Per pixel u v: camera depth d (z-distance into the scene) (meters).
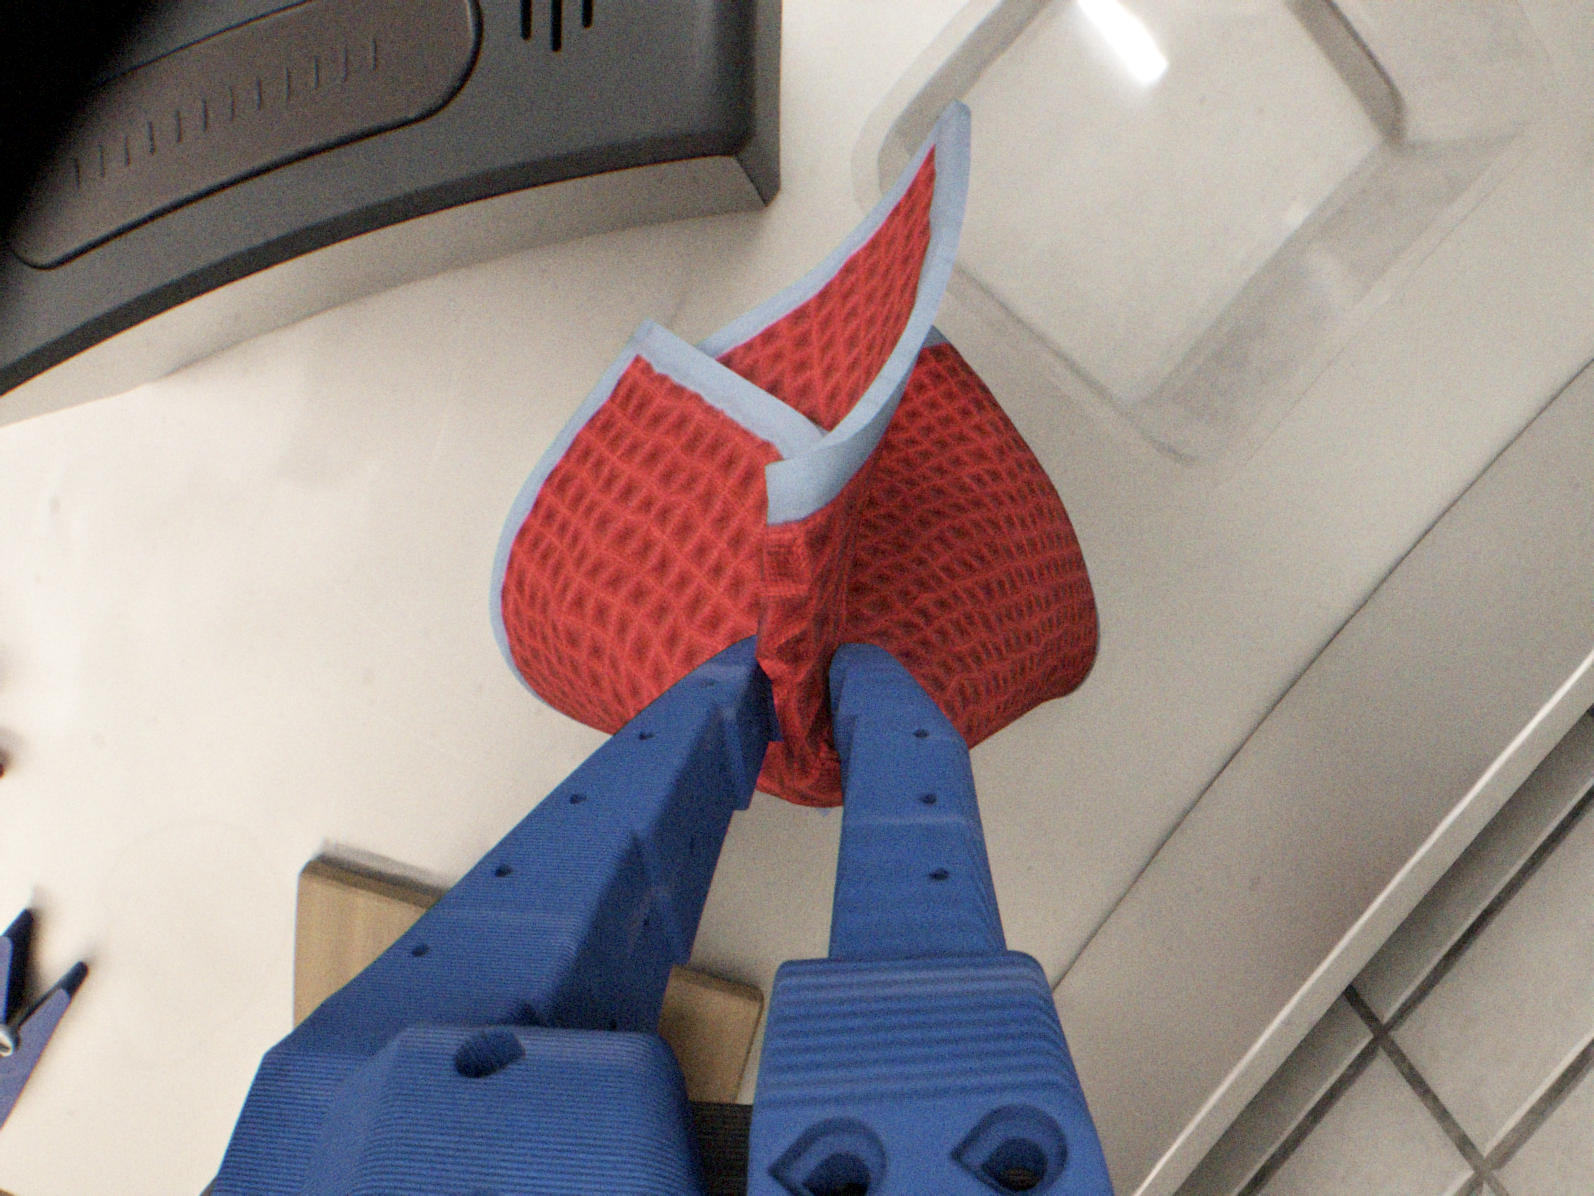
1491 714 0.218
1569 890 0.228
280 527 0.096
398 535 0.116
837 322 0.094
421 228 0.062
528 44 0.052
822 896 0.228
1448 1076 0.230
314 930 0.136
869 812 0.074
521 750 0.159
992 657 0.147
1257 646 0.256
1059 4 0.128
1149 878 0.276
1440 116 0.180
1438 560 0.251
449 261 0.086
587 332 0.120
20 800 0.068
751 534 0.096
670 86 0.067
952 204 0.077
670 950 0.074
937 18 0.118
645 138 0.069
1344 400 0.222
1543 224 0.212
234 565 0.092
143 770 0.093
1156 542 0.222
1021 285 0.166
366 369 0.093
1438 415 0.237
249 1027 0.137
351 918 0.142
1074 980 0.282
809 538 0.071
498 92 0.053
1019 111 0.140
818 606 0.079
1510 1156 0.213
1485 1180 0.215
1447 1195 0.219
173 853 0.106
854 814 0.073
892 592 0.130
